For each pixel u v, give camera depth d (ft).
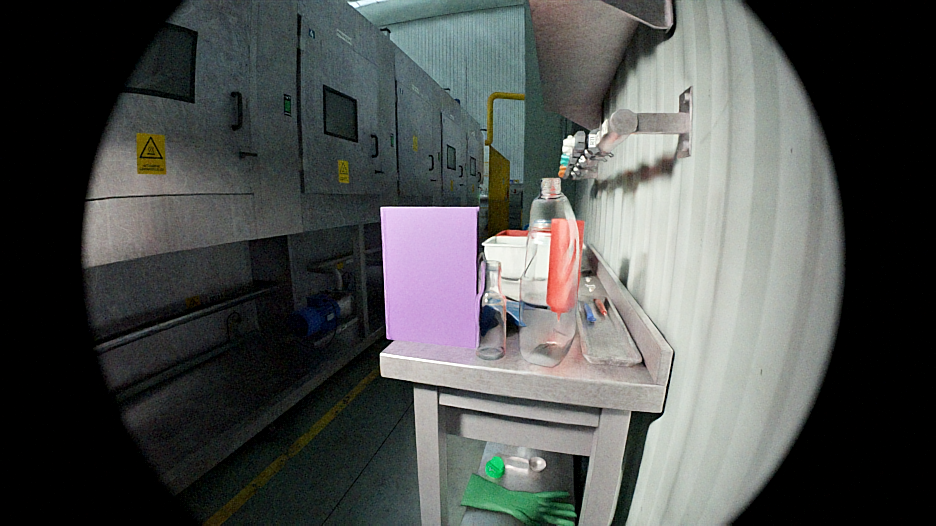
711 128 1.024
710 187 1.043
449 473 4.215
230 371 5.694
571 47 2.239
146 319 4.990
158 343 5.194
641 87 1.864
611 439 1.450
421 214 1.584
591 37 2.067
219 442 3.853
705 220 1.081
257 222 4.410
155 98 2.886
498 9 32.258
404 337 1.723
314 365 6.084
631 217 2.229
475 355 1.565
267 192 4.549
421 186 9.953
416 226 1.601
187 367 5.616
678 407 1.197
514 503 2.979
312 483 3.939
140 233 2.917
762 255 0.728
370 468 4.267
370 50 6.838
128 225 2.787
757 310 0.741
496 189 21.415
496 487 3.166
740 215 0.812
